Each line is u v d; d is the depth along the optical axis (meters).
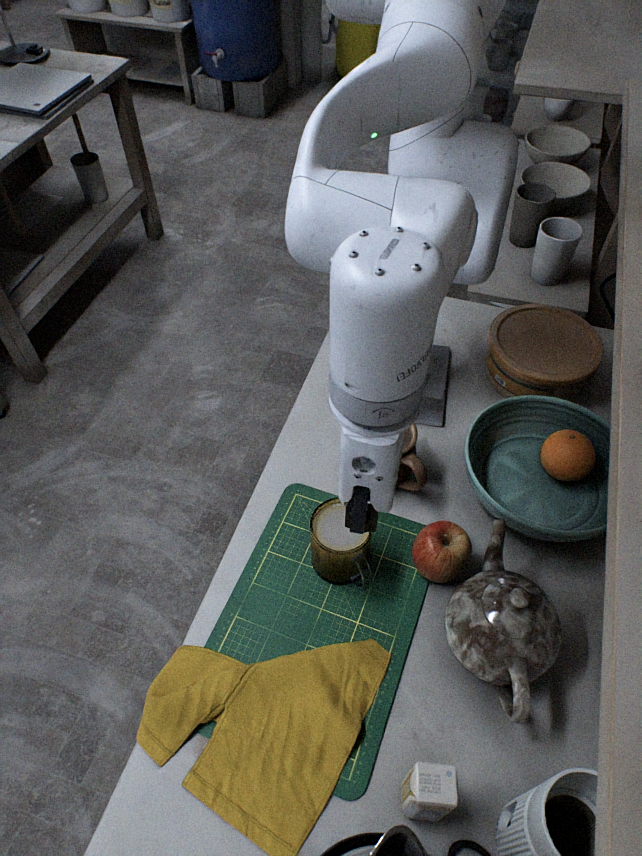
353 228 0.424
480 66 2.514
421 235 0.395
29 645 1.660
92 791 1.443
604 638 0.365
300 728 0.695
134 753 0.689
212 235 2.854
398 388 0.431
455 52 0.455
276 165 3.253
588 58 0.980
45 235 2.416
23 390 2.247
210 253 2.766
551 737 0.697
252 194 3.074
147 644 1.660
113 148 3.375
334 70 4.015
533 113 1.729
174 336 2.424
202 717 0.696
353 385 0.434
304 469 0.932
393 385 0.426
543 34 1.049
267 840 0.635
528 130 1.670
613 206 1.542
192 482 1.989
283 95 3.765
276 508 0.885
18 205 2.551
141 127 3.528
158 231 2.810
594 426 0.908
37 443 2.093
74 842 1.381
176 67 3.765
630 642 0.348
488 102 2.701
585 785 0.549
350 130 0.481
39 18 4.635
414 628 0.777
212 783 0.668
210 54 3.298
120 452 2.067
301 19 3.648
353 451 0.479
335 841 0.637
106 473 2.013
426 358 0.427
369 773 0.673
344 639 0.765
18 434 2.118
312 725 0.696
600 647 0.761
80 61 2.273
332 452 0.952
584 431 0.922
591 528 0.837
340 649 0.747
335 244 0.432
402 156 0.735
